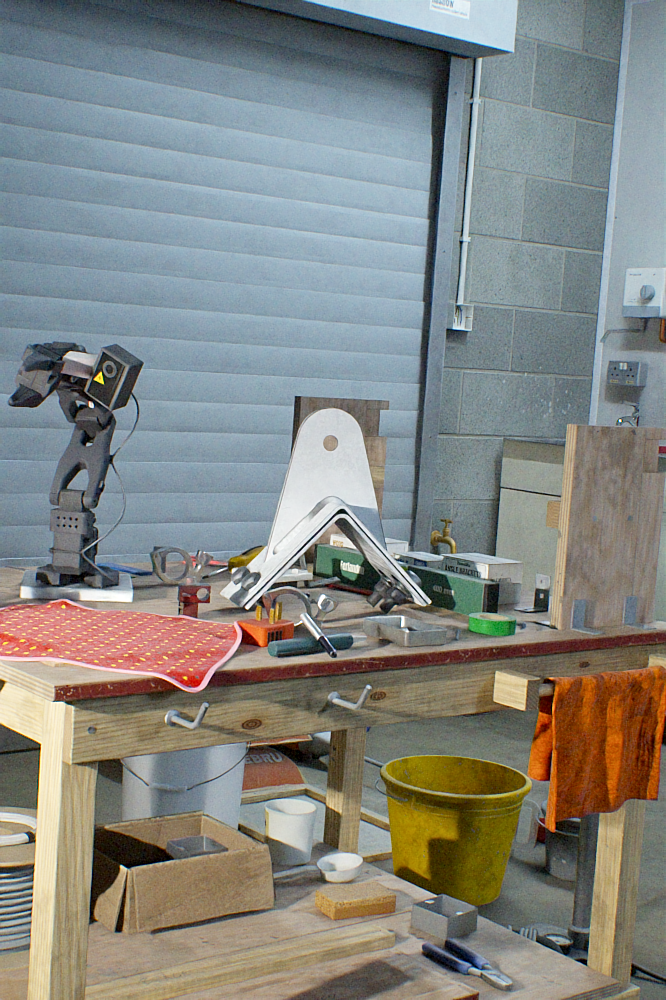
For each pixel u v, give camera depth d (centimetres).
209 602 195.5
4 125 408.0
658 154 540.6
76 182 421.7
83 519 201.1
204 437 455.5
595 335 563.3
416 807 325.5
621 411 554.5
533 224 537.0
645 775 206.6
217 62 447.5
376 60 483.1
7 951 211.0
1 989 200.9
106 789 396.4
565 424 559.1
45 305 419.3
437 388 505.0
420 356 505.9
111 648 170.9
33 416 420.0
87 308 427.4
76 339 426.4
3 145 408.3
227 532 463.6
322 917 233.9
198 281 449.0
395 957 215.6
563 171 543.0
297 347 474.2
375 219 488.1
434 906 236.2
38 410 420.7
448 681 189.7
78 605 196.3
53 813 160.4
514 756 458.1
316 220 473.8
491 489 539.7
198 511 456.2
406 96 492.3
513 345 538.0
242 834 241.1
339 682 178.7
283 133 463.5
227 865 229.8
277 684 173.1
